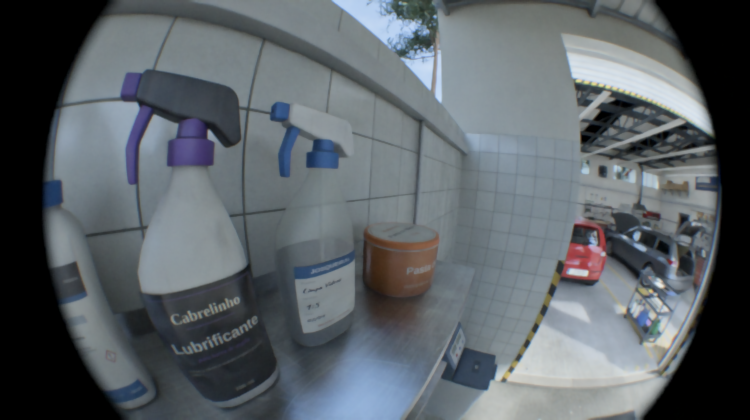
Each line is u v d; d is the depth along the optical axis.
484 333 1.414
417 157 0.701
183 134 0.077
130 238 0.098
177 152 0.073
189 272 0.074
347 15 0.317
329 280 0.189
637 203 4.244
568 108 0.931
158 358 0.073
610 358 0.780
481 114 1.334
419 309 0.276
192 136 0.081
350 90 0.377
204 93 0.080
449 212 1.241
